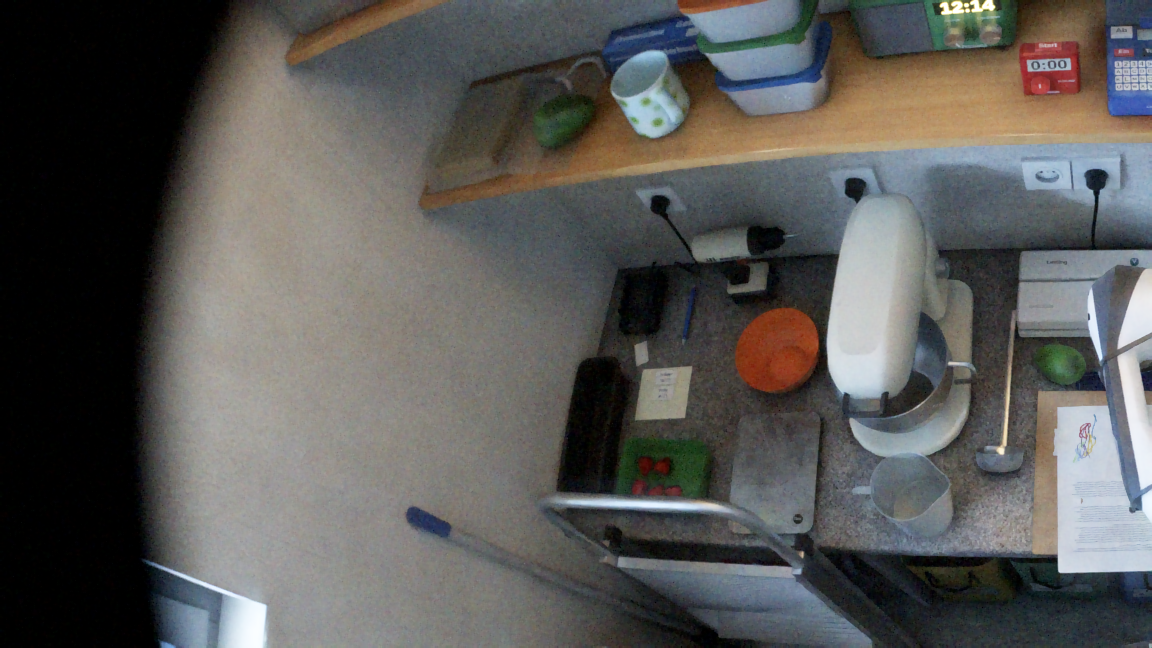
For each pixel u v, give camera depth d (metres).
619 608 1.655
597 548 1.375
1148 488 0.849
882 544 1.514
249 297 0.681
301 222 0.770
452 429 1.161
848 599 1.659
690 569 1.439
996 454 1.491
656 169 1.027
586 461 1.551
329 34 0.658
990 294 1.689
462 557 1.173
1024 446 1.582
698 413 1.597
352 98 0.833
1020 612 2.346
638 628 1.786
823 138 1.023
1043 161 1.453
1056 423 1.592
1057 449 1.574
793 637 1.869
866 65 1.067
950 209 1.596
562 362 1.511
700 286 1.697
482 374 1.246
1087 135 1.026
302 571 0.783
